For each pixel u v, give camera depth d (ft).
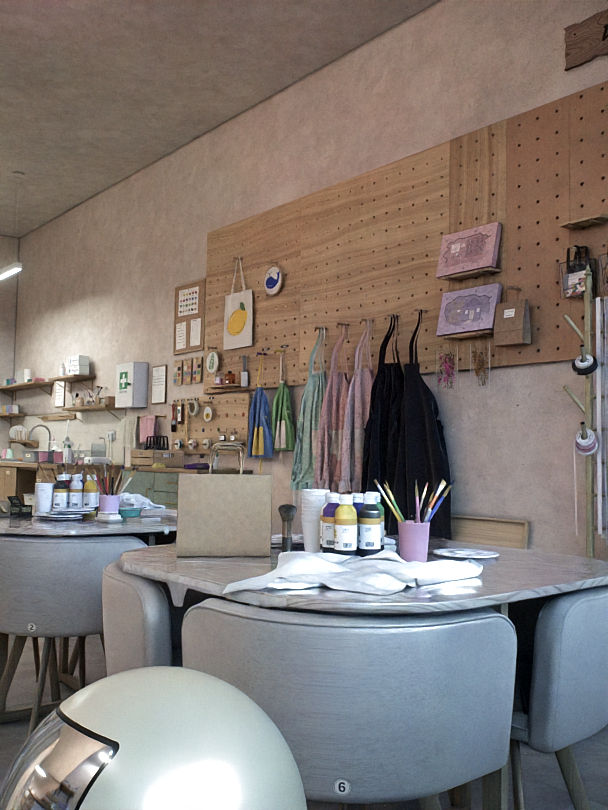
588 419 11.194
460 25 14.067
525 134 12.710
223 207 19.743
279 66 17.001
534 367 12.477
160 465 18.862
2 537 8.668
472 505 13.262
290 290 17.239
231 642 4.818
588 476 11.144
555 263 12.147
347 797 4.518
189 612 5.200
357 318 15.530
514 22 13.157
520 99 12.976
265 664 4.639
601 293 11.523
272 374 17.571
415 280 14.389
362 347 15.119
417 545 6.259
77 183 24.616
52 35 15.888
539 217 12.417
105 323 24.603
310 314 16.661
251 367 18.207
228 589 5.008
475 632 4.801
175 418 20.742
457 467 13.554
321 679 4.509
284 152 17.903
